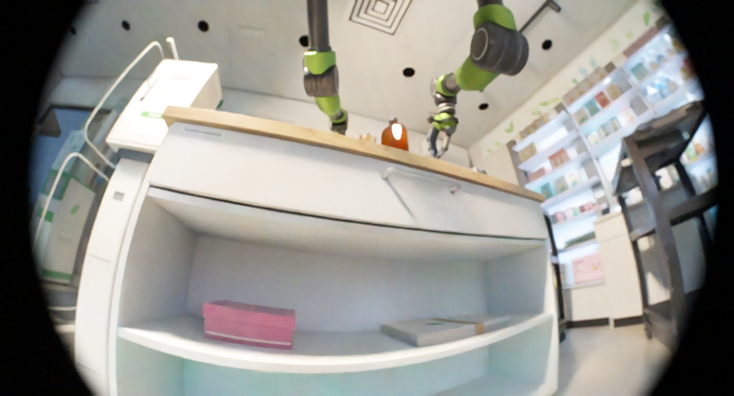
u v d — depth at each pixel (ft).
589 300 3.959
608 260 3.525
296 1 5.264
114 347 0.566
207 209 1.205
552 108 7.119
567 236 6.005
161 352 1.041
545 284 2.147
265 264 2.153
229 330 1.179
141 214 0.978
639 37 3.102
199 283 1.785
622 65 3.592
